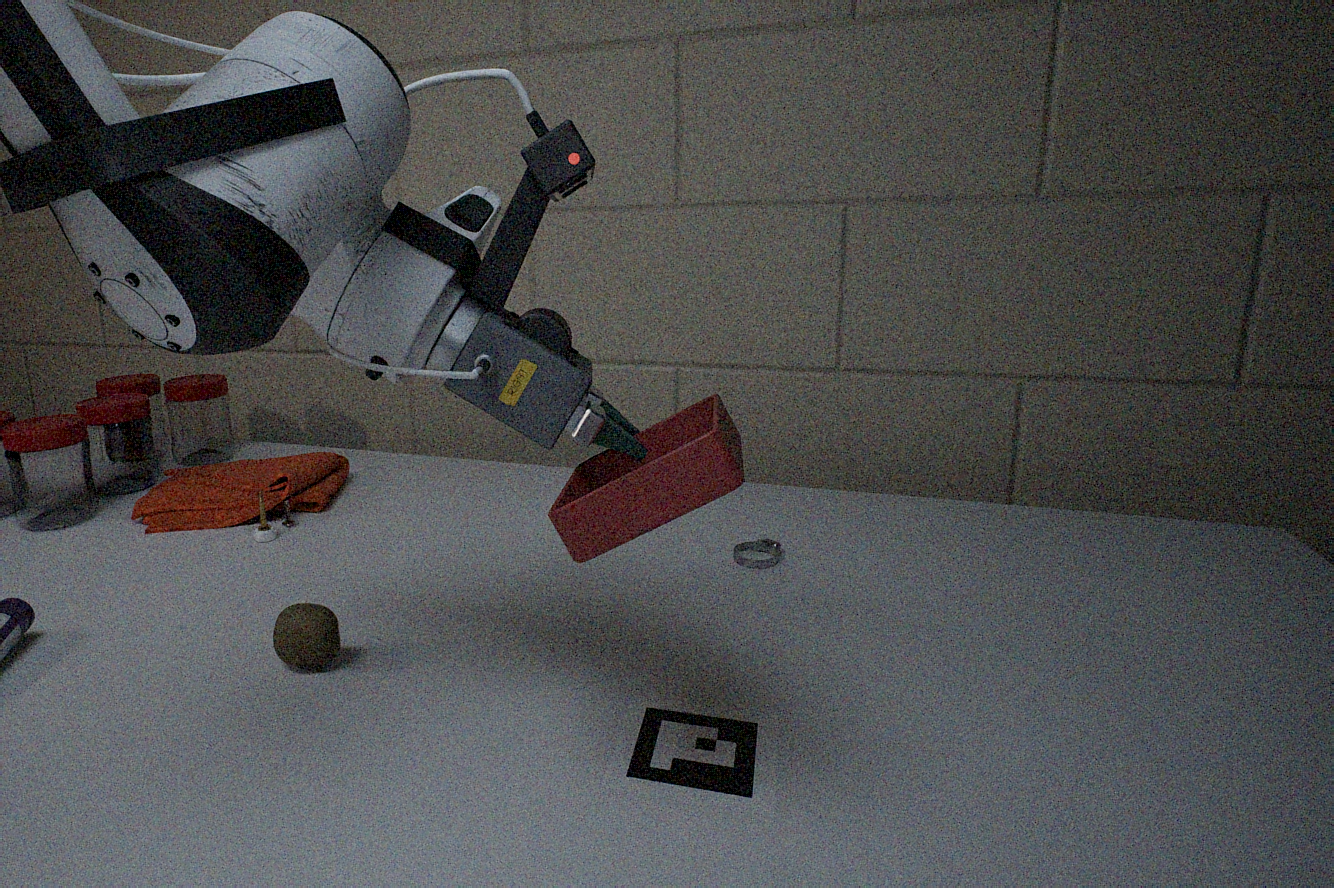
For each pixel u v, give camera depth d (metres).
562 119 1.086
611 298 1.114
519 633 0.669
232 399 1.376
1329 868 0.418
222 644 0.665
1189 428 0.914
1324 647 0.614
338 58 0.382
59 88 0.297
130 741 0.543
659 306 1.093
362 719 0.560
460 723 0.553
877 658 0.614
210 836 0.457
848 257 1.000
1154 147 0.872
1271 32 0.822
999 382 0.971
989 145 0.924
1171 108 0.861
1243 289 0.872
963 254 0.956
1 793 0.498
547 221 1.122
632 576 0.766
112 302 0.351
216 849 0.447
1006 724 0.532
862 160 0.972
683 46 1.014
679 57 1.019
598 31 1.046
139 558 0.841
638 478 0.394
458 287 0.474
